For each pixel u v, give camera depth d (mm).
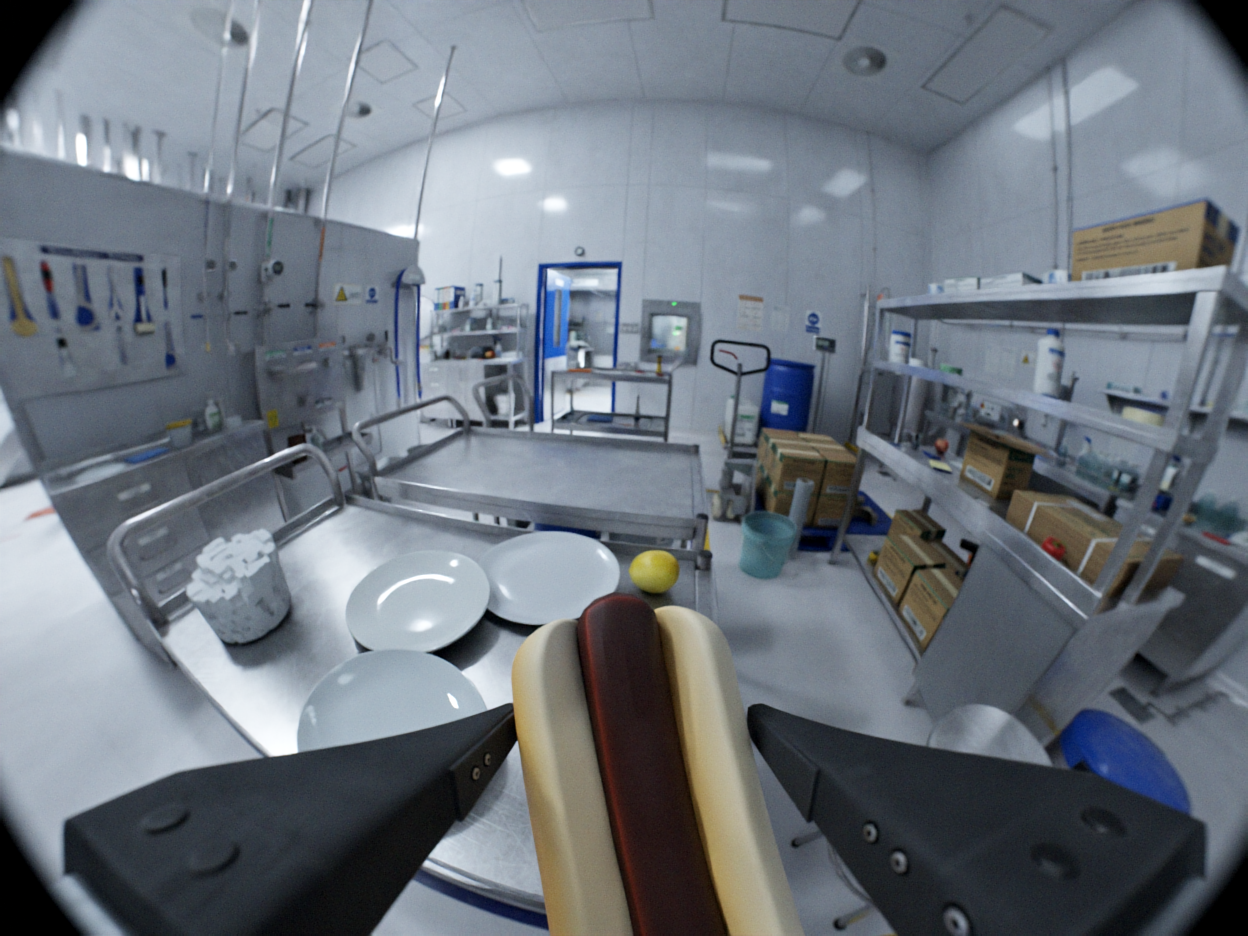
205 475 862
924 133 2433
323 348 1737
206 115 1257
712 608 463
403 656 306
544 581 483
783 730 68
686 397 4549
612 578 496
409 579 447
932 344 3767
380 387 2627
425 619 382
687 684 82
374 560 486
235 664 216
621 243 4019
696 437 4658
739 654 1385
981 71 1189
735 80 2617
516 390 4784
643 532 696
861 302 3834
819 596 1738
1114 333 1047
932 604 1058
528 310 4330
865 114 2569
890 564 1440
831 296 3882
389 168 3786
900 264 3550
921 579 1168
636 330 4344
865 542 1885
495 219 4038
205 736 468
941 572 1179
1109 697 577
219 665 203
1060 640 407
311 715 196
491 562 515
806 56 1920
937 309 1131
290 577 390
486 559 515
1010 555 642
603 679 80
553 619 415
